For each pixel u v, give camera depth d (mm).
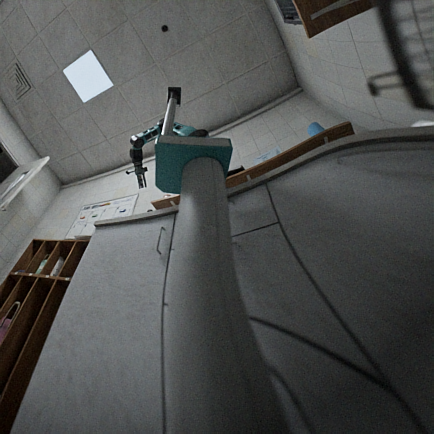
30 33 2720
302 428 367
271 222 592
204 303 296
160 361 464
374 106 1003
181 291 328
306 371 383
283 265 472
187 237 461
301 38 1473
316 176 621
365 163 570
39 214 2855
